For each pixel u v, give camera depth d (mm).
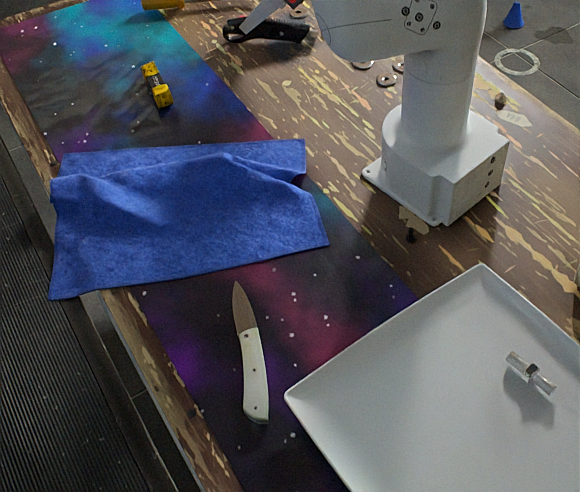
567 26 2522
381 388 658
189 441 637
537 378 651
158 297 744
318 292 750
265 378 666
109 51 1052
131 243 793
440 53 695
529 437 626
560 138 923
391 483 597
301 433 642
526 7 2608
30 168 2006
